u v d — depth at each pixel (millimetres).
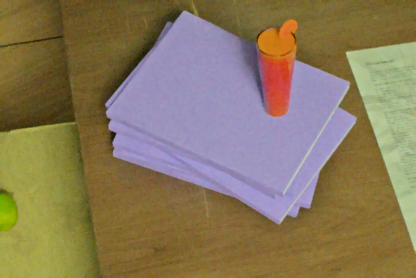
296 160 1028
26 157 1457
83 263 1365
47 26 2197
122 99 1088
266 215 1050
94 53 1204
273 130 1053
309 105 1070
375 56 1213
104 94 1170
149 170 1113
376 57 1212
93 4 1248
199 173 1077
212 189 1100
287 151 1036
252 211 1086
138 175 1108
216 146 1044
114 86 1177
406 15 1253
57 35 2183
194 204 1090
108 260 1048
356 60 1208
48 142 1474
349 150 1135
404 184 1110
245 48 1123
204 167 1074
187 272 1043
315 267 1050
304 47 1218
